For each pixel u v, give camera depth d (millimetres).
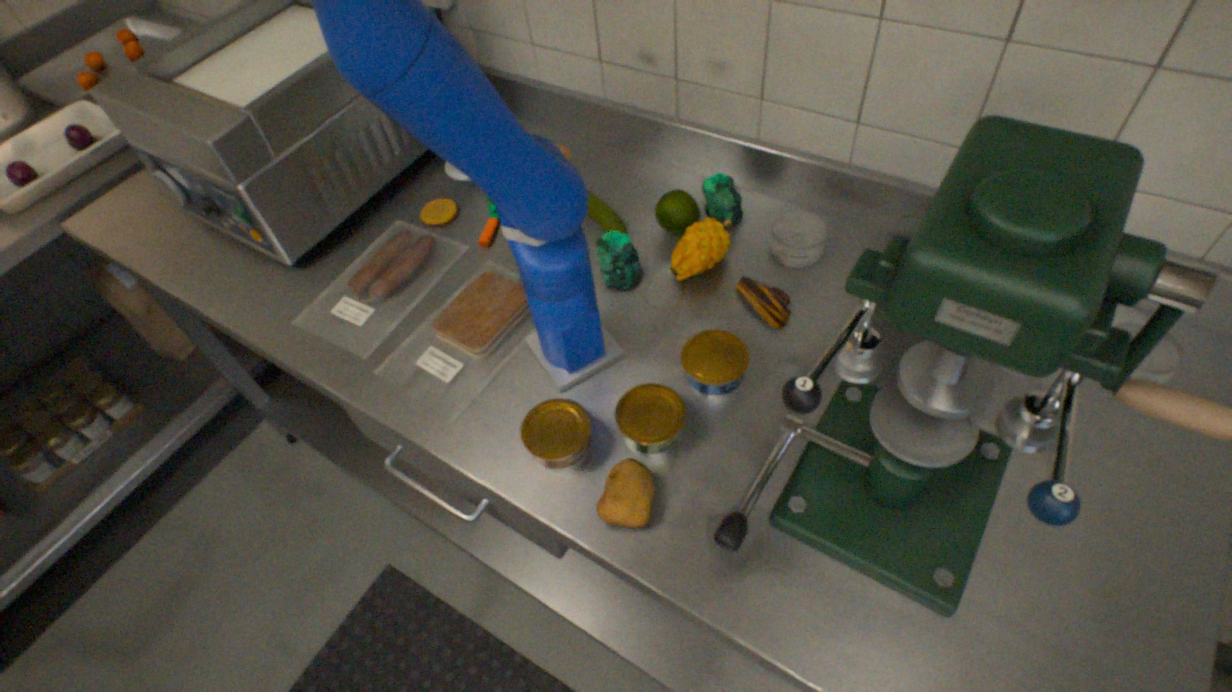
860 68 932
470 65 597
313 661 1615
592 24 1136
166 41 1799
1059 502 464
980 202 460
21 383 2053
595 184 1228
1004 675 680
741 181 1166
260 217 1076
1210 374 854
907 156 984
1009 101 854
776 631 730
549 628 1602
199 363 1985
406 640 1619
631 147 1258
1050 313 435
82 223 1343
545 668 1549
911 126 949
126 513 1936
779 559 777
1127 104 784
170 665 1655
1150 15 716
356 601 1698
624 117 1214
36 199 1402
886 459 722
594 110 1244
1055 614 708
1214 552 727
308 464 1965
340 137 1142
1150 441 810
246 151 1014
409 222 1225
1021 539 759
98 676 1659
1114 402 847
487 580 1691
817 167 1058
